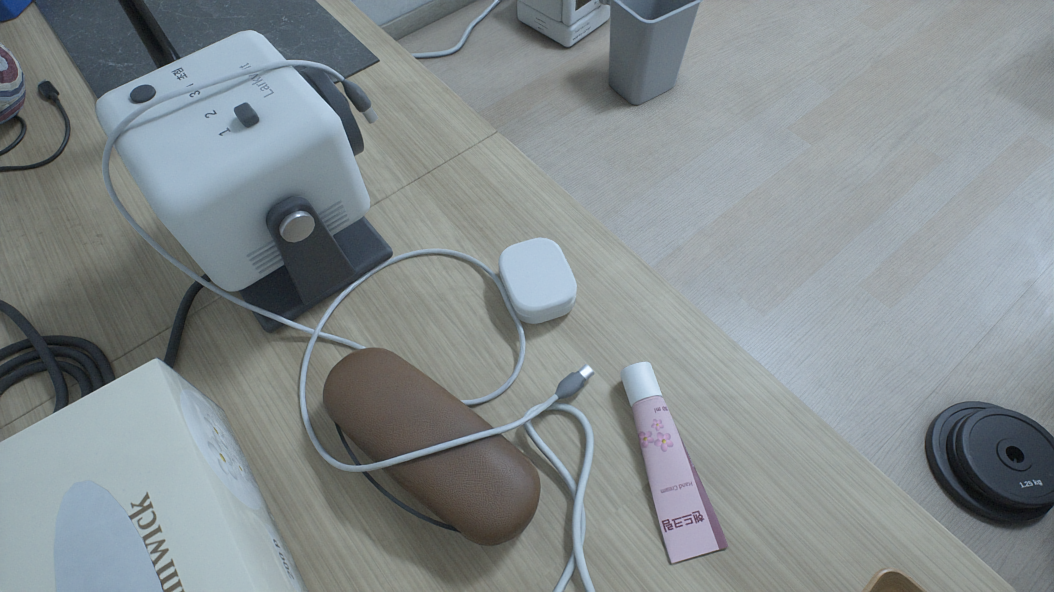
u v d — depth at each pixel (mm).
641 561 365
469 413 383
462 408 385
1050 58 1634
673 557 364
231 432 404
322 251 422
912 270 1290
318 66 410
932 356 1186
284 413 418
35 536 295
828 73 1618
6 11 652
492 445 369
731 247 1330
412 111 571
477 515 345
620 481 390
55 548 292
